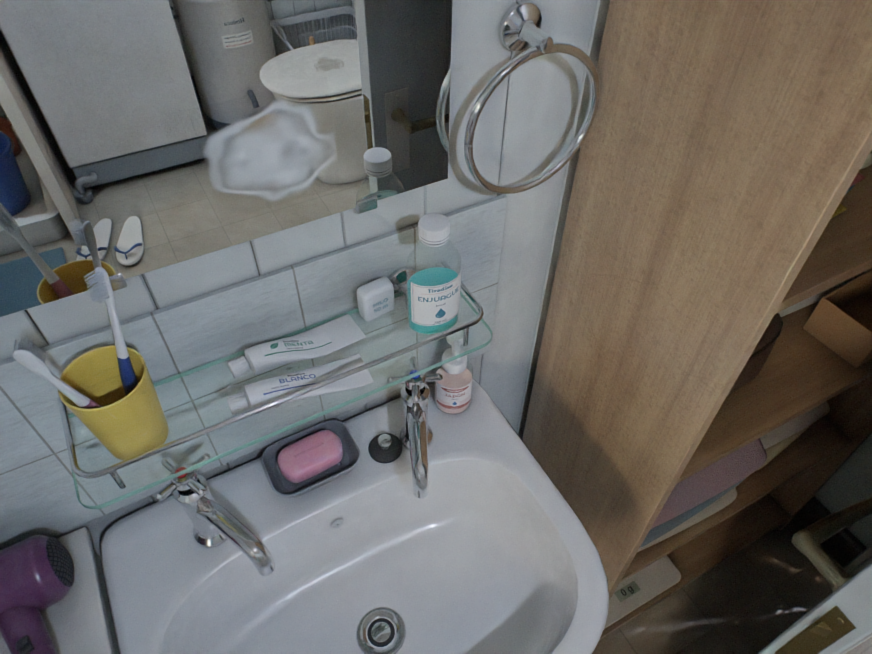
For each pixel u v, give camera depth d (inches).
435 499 38.24
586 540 33.15
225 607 33.84
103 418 22.90
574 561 32.51
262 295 28.42
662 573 61.22
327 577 36.86
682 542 50.12
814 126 20.60
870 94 18.82
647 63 25.72
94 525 33.75
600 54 27.85
